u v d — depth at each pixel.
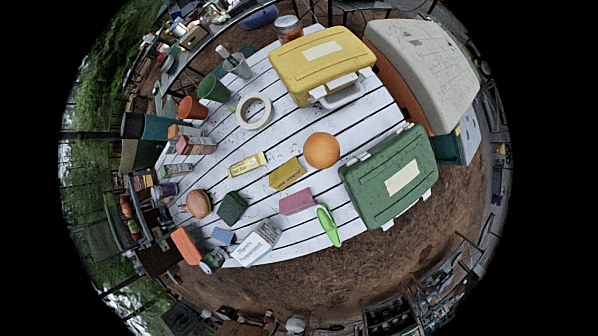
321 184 0.300
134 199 0.337
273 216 0.335
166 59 0.415
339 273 1.003
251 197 0.346
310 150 0.233
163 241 1.036
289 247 0.330
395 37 0.154
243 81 0.333
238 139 0.345
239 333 0.771
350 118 0.274
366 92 0.257
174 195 0.415
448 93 0.126
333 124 0.285
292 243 0.327
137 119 0.178
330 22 0.551
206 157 0.380
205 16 0.417
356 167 0.198
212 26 0.392
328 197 0.297
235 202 0.323
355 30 0.789
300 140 0.306
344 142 0.281
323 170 0.297
